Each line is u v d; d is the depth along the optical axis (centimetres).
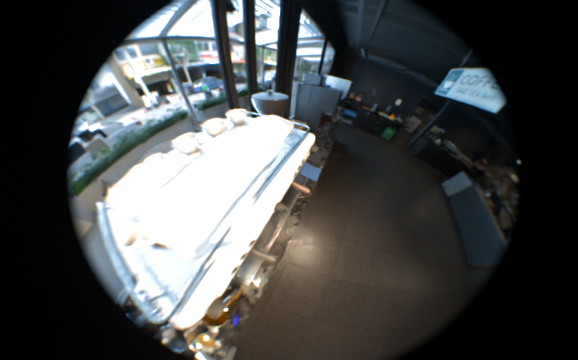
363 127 358.4
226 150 26.8
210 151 25.2
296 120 131.0
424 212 174.4
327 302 84.6
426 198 201.5
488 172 286.8
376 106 298.3
